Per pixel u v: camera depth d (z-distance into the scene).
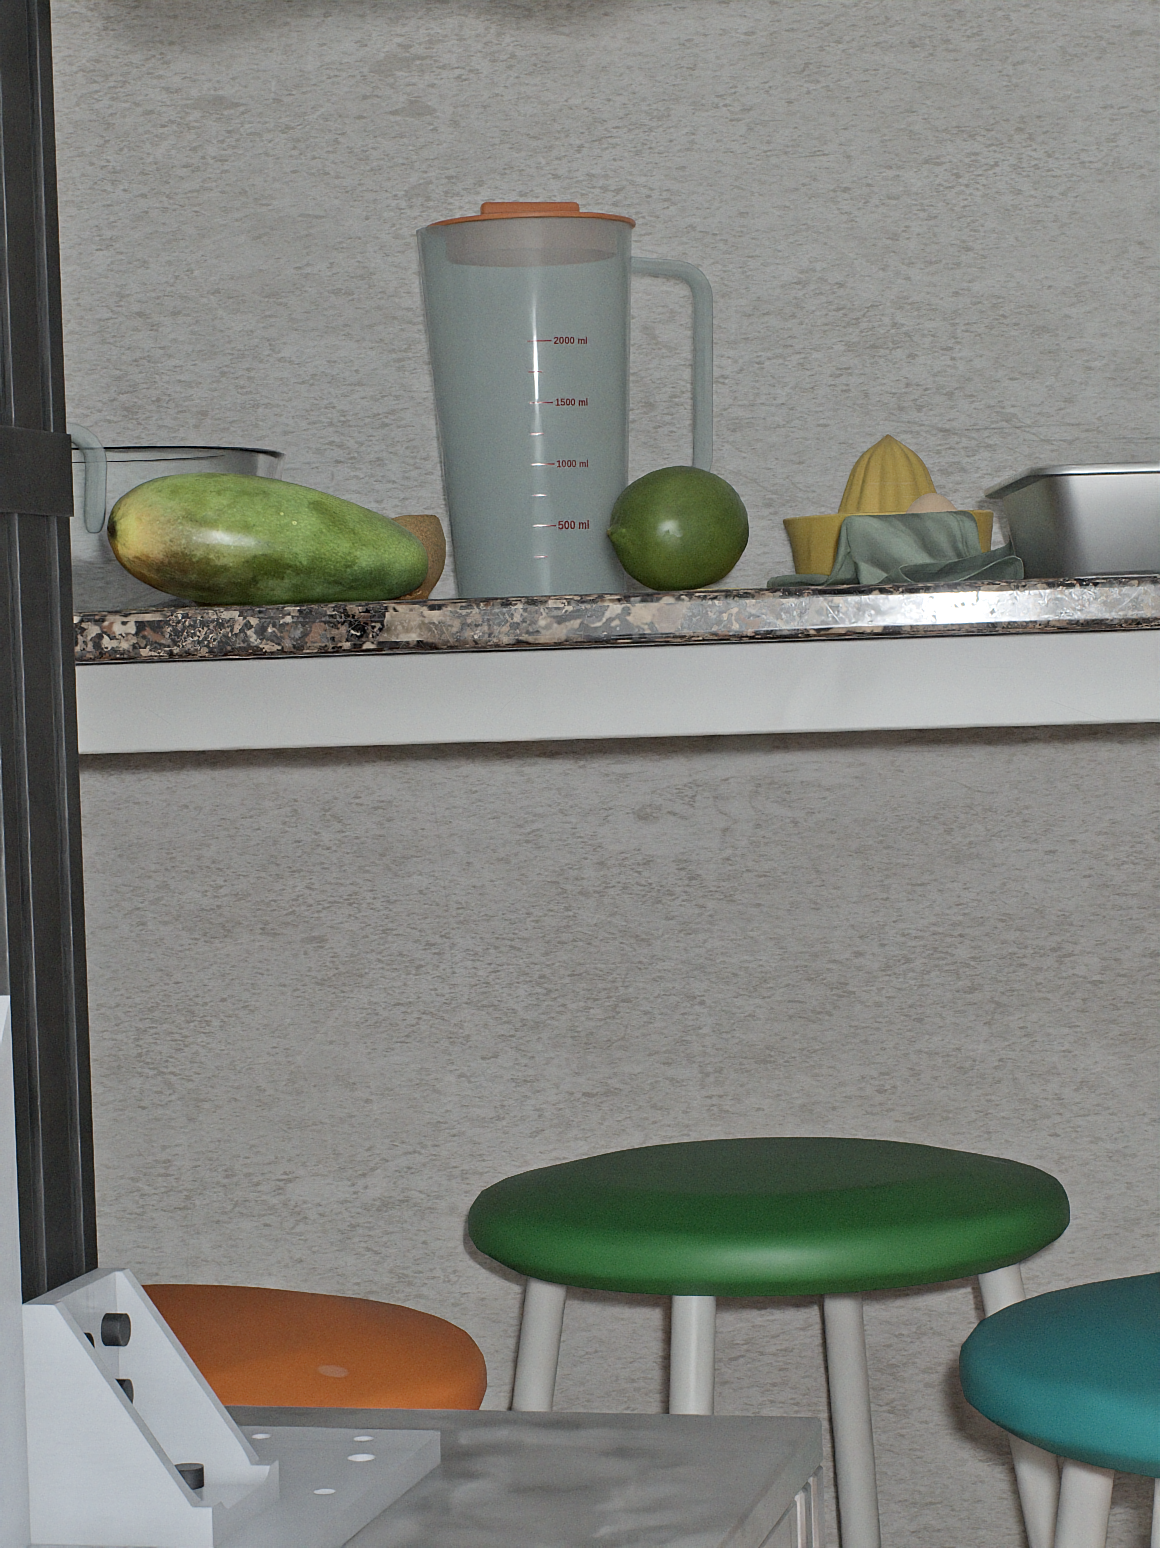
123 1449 1.019
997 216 2.150
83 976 1.076
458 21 2.177
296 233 2.192
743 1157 1.838
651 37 2.166
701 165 2.166
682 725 1.524
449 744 2.195
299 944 2.209
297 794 2.206
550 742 2.189
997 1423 1.360
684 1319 1.703
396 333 2.188
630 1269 1.690
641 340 2.174
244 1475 1.062
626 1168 1.820
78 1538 1.023
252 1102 2.216
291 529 1.550
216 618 1.481
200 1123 2.220
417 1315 1.482
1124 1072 2.163
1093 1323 1.383
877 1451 2.187
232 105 2.192
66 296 2.207
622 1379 2.200
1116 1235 2.167
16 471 1.031
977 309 2.153
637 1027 2.191
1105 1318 1.387
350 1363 1.370
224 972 2.215
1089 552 1.537
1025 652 1.509
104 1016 2.223
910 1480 2.186
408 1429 1.207
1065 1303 1.435
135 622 1.485
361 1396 1.337
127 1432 1.018
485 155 2.178
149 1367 1.073
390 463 2.192
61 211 2.205
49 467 1.055
